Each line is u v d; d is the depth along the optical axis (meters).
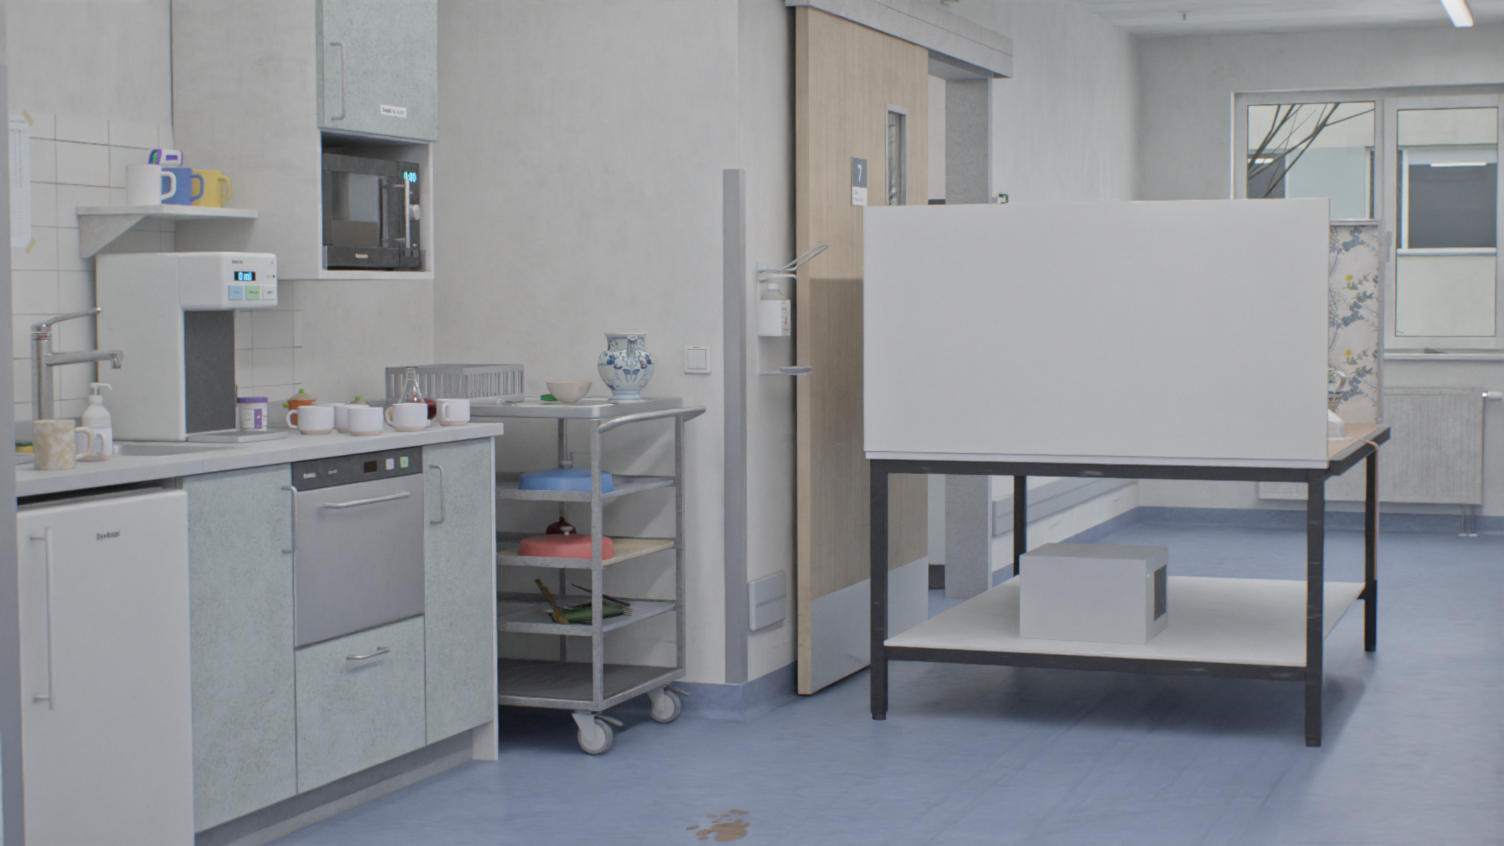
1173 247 6.182
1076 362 6.293
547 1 6.702
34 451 4.413
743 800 5.531
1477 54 11.411
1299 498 11.754
